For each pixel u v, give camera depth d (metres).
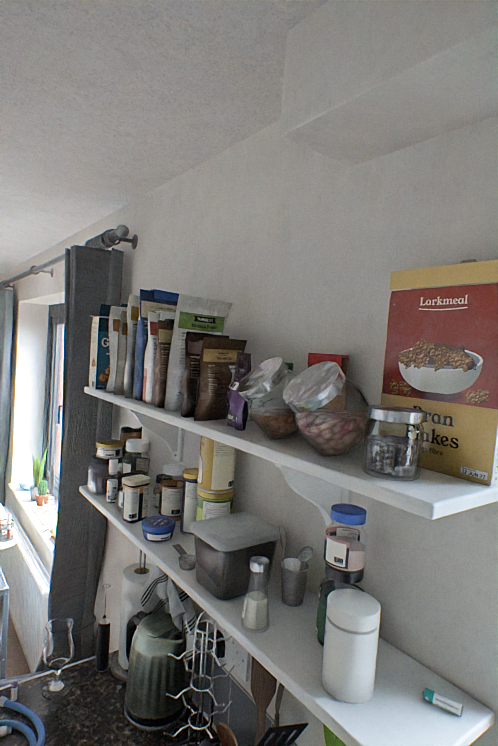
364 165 0.817
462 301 0.597
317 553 0.888
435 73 0.552
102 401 1.640
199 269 1.272
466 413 0.589
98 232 1.959
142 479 1.186
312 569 0.898
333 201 0.875
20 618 2.581
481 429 0.574
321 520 0.882
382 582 0.767
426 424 0.634
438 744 0.556
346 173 0.850
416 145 0.733
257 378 0.751
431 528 0.698
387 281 0.772
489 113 0.631
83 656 1.802
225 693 1.113
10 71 0.894
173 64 0.835
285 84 0.731
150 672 1.112
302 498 0.925
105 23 0.740
